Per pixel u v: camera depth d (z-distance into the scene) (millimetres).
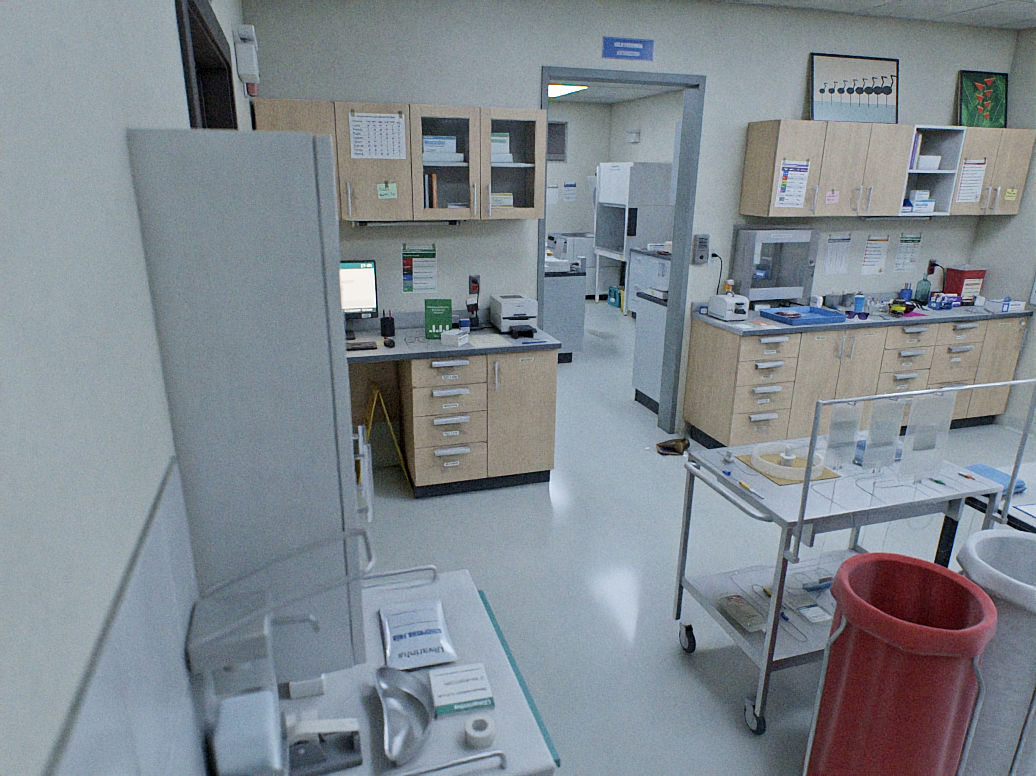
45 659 378
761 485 2230
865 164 4416
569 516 3755
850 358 4473
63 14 511
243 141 713
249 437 807
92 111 566
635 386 5647
